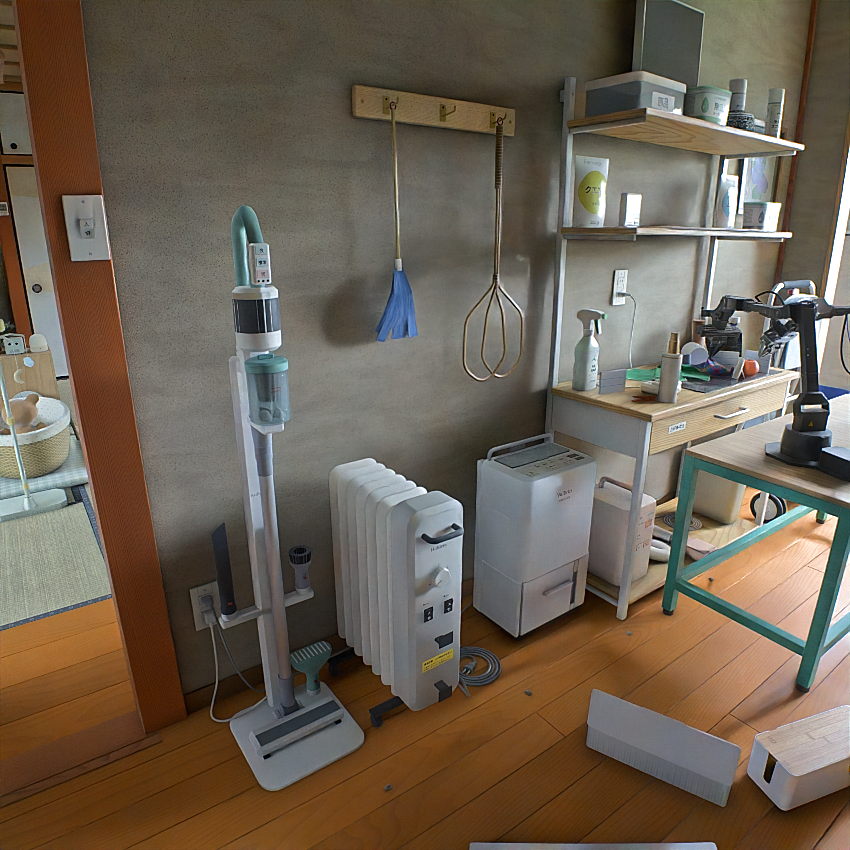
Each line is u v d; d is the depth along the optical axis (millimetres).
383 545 1369
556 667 1693
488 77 1562
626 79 1543
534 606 1773
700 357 2224
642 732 1316
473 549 2001
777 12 2262
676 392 1763
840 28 2346
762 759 1271
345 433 1589
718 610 1754
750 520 2552
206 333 1309
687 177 2174
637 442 1730
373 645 1498
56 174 1054
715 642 1785
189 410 1331
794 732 1302
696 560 2114
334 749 1403
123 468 1259
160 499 1343
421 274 1600
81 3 1019
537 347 1933
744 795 1277
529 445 2031
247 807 1263
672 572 1870
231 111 1219
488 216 1681
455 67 1497
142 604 1358
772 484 1554
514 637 1783
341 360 1525
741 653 1735
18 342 3719
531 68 1636
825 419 1649
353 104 1359
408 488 1429
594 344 1873
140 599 1352
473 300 1728
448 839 1196
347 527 1523
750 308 1864
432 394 1728
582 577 1885
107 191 1126
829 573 1463
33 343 3779
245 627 1560
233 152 1243
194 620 1466
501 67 1577
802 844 1159
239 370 1224
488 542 1795
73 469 2987
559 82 1706
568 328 1997
